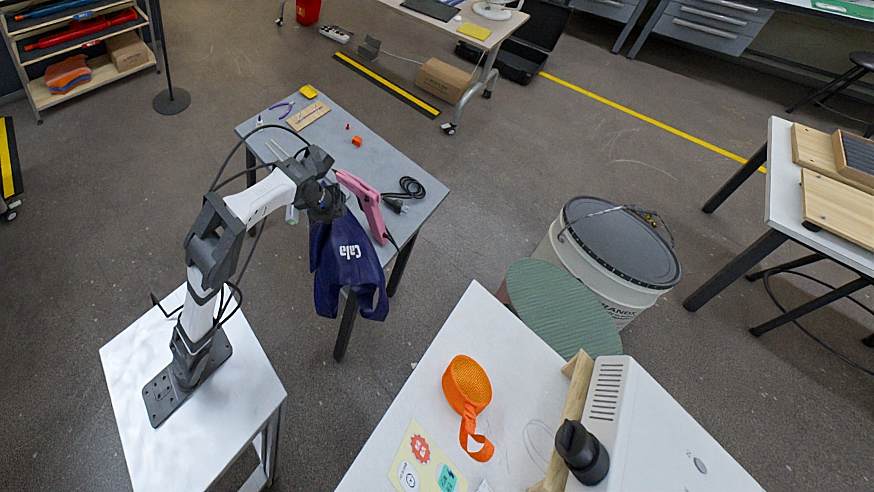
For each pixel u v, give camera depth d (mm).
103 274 1589
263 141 1342
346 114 1460
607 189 1921
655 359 1321
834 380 1267
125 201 1893
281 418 796
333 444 1150
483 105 2490
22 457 1134
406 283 1545
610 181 1963
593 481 566
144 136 2281
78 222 1797
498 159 2097
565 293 1235
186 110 2480
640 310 1288
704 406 1215
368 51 2955
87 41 2384
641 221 1385
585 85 2661
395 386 1266
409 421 729
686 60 2916
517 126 2318
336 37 3220
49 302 1499
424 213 1092
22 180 2011
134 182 1992
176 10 3784
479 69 2844
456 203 1862
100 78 2588
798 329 1392
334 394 1250
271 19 3591
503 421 728
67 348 1368
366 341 1376
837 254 1088
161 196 1916
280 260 1631
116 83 2744
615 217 1405
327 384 1273
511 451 693
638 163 2062
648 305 1270
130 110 2487
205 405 730
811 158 1350
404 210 1077
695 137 2223
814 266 1585
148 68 2905
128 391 749
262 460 1002
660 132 2261
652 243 1318
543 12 2852
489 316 881
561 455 598
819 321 1414
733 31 2447
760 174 1990
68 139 2266
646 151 2135
